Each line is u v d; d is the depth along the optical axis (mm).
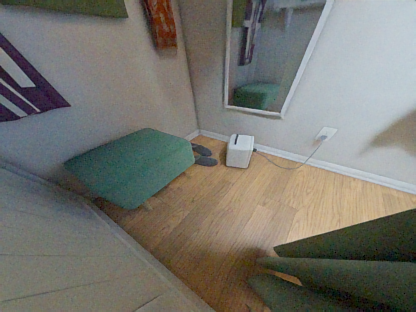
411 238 154
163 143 656
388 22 473
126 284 327
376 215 731
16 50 427
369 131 725
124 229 723
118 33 610
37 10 437
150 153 599
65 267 256
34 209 376
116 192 483
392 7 450
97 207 818
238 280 549
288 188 887
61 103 542
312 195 840
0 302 153
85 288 241
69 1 445
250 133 1141
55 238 317
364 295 152
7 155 530
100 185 478
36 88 482
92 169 533
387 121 660
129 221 755
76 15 499
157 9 630
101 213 746
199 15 727
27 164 584
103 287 270
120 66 673
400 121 638
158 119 996
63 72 540
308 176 959
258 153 1176
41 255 248
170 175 689
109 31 585
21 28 430
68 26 497
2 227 249
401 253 174
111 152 613
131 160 563
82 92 611
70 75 558
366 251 211
